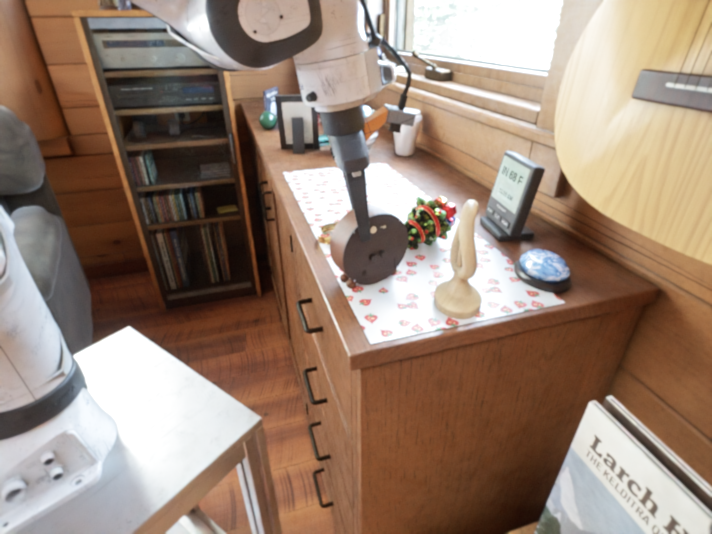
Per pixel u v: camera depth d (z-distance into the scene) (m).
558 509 0.535
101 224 2.290
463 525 0.843
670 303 0.628
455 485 0.755
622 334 0.679
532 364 0.645
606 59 0.485
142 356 0.767
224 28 0.385
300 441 1.466
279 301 1.934
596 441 0.458
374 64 0.483
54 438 0.519
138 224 1.872
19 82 1.841
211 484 0.597
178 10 0.459
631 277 0.659
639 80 0.441
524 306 0.591
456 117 1.088
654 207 0.449
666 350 0.646
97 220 2.274
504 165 0.778
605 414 0.448
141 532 0.512
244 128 2.268
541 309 0.587
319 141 1.388
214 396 0.684
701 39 0.389
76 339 1.534
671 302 0.627
